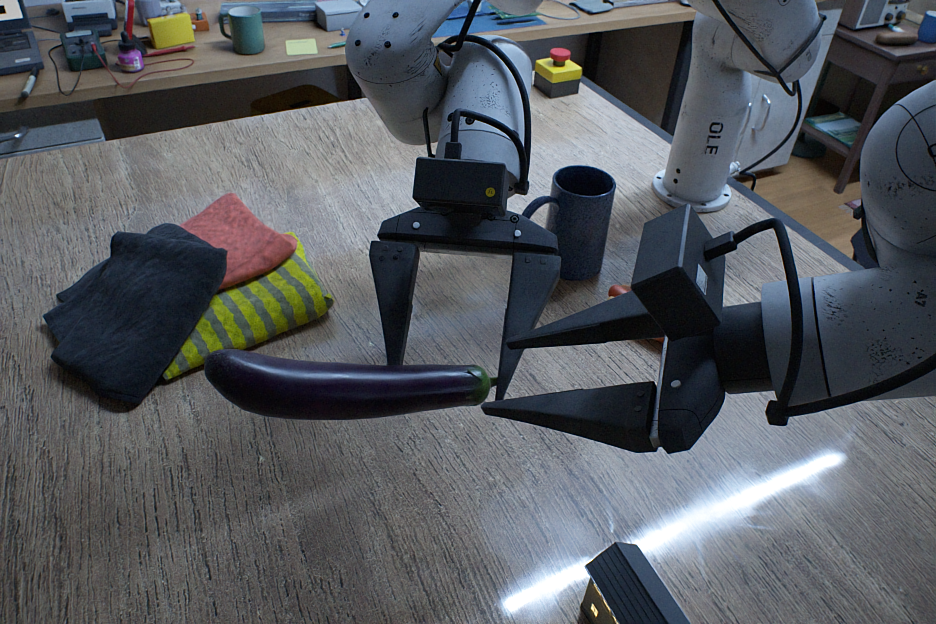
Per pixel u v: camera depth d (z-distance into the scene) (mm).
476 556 651
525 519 683
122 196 1082
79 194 1081
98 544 642
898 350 369
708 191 1114
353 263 979
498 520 681
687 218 413
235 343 824
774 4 830
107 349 785
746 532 683
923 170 330
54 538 644
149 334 789
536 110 1376
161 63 1697
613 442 431
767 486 725
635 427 412
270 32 1881
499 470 726
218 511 674
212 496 686
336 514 678
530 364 845
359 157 1204
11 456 710
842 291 391
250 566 633
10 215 1031
